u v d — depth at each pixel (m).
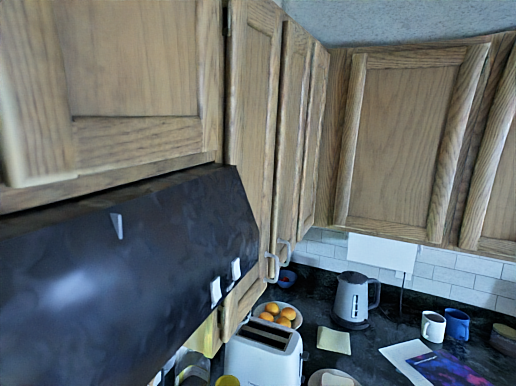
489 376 1.390
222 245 0.488
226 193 0.537
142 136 0.400
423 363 1.392
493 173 1.222
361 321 1.562
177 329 0.388
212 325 0.704
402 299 1.752
